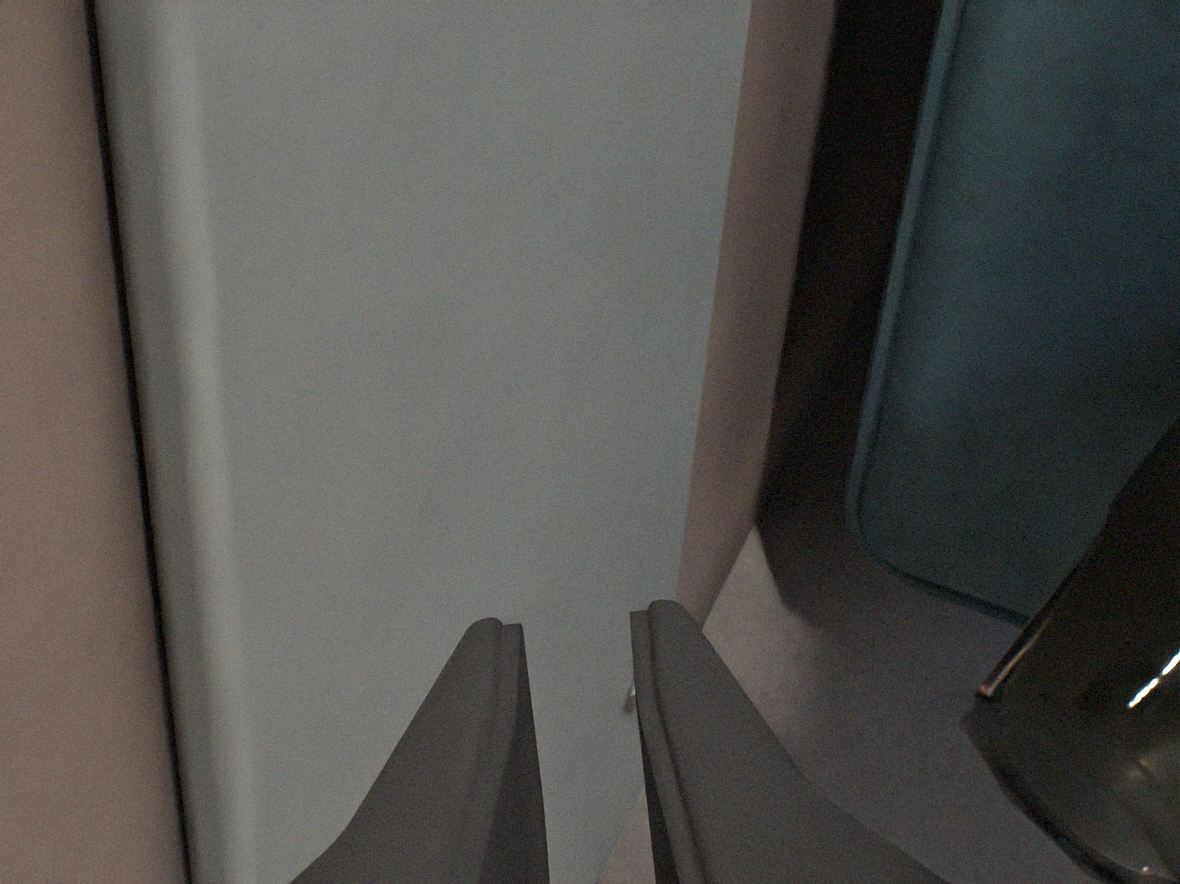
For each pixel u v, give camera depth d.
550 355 0.422
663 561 0.575
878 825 0.691
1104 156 0.548
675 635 0.134
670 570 0.587
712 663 0.130
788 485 0.768
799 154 0.633
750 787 0.114
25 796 0.307
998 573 0.652
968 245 0.581
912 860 0.105
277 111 0.278
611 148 0.415
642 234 0.454
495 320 0.385
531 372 0.414
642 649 0.134
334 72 0.290
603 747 0.582
